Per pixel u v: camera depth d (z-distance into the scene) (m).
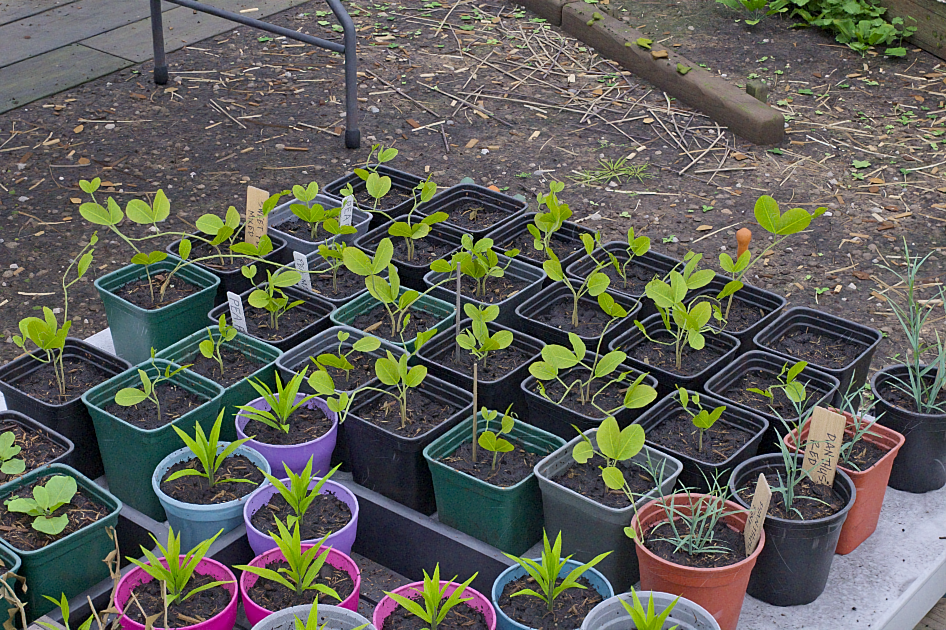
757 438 1.352
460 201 1.735
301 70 4.296
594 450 1.305
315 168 3.790
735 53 4.423
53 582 1.204
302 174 3.766
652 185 3.734
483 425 1.383
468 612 1.186
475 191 1.732
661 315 1.463
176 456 1.352
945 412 1.419
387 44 4.445
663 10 4.696
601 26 4.403
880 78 4.282
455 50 4.406
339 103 4.117
